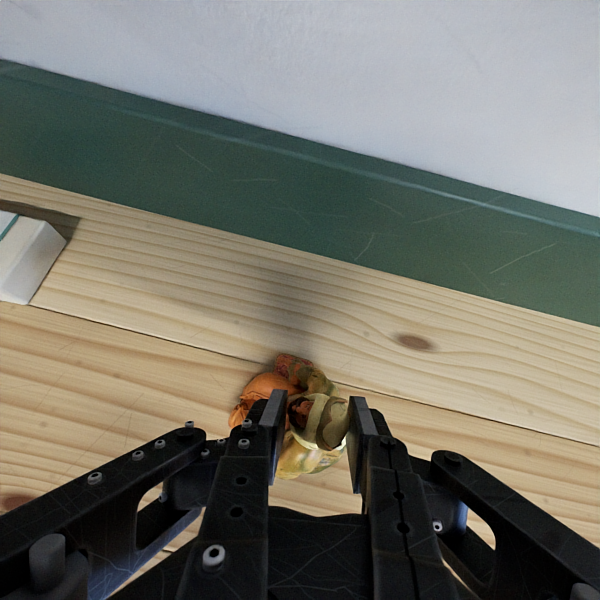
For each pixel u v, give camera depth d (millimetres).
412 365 228
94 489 68
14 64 174
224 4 132
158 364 206
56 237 223
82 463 178
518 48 124
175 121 172
